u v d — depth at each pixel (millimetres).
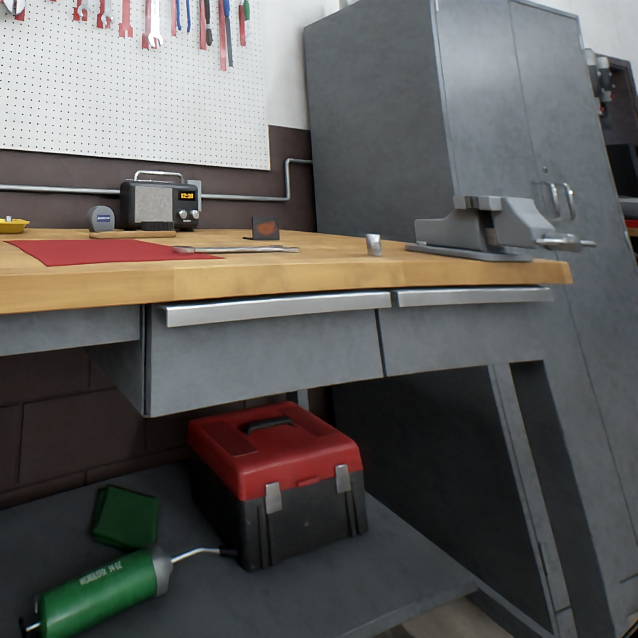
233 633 742
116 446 1159
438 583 877
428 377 1194
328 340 610
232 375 536
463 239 797
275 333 574
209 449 957
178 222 1164
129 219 1113
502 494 1061
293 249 706
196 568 845
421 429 1207
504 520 1059
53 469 1085
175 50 1445
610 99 2445
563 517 795
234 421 1050
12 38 1213
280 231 1358
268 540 868
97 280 456
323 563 883
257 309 532
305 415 1099
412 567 903
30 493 1056
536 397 821
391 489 1276
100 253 608
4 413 1059
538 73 1439
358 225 1407
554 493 803
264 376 555
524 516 1030
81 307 445
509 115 1333
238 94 1530
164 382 496
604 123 2474
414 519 1223
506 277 760
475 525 1106
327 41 1594
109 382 1179
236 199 1449
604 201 1446
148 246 731
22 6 1195
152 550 808
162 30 1437
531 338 798
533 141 1358
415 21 1301
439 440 1170
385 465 1291
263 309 536
